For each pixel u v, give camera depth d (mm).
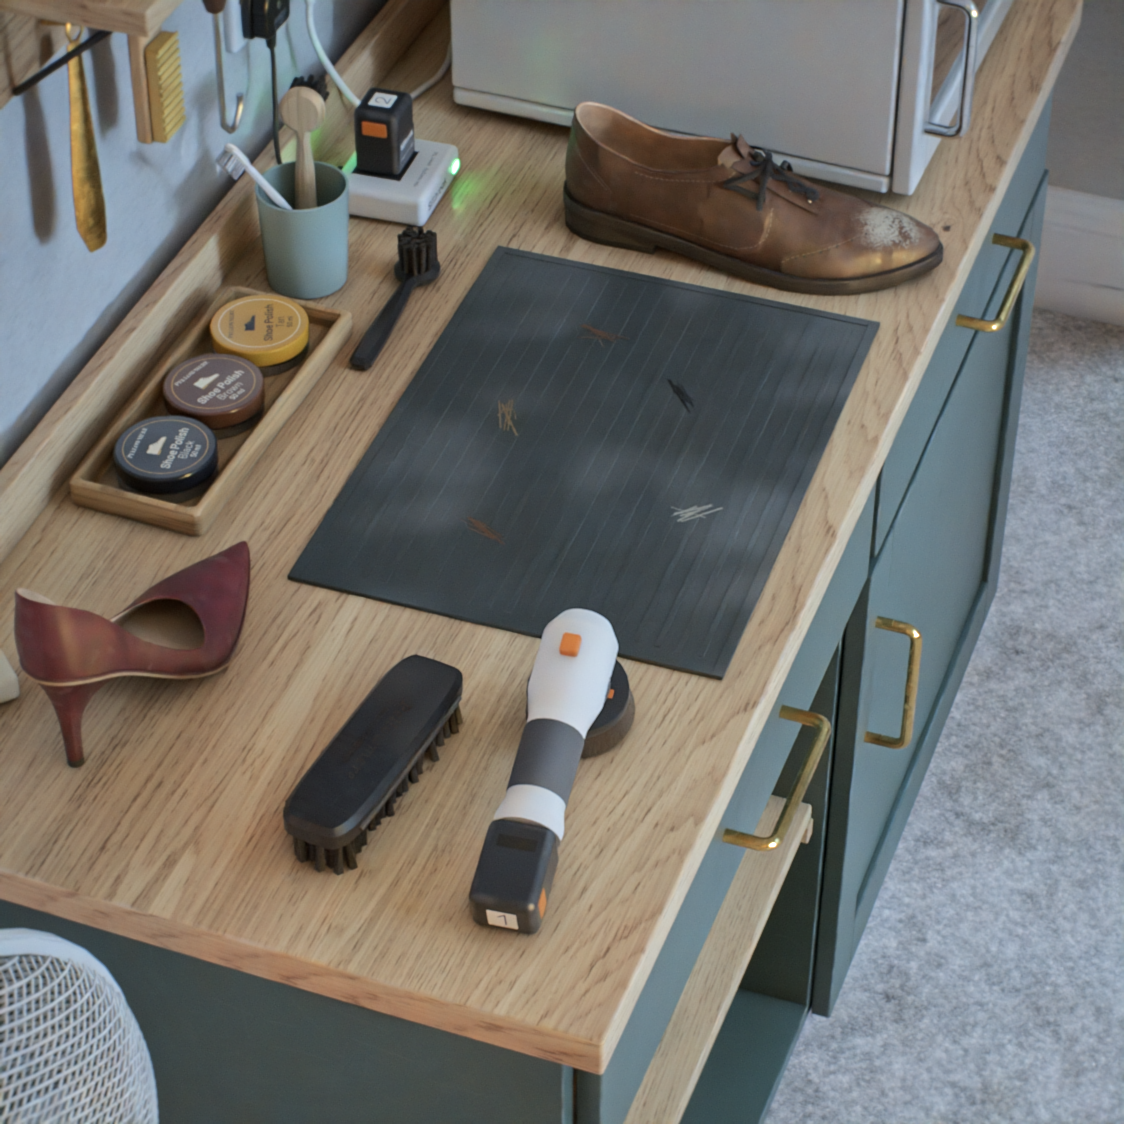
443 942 1741
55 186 2022
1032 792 2966
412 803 1829
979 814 2942
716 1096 2525
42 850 1794
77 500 2042
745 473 2077
